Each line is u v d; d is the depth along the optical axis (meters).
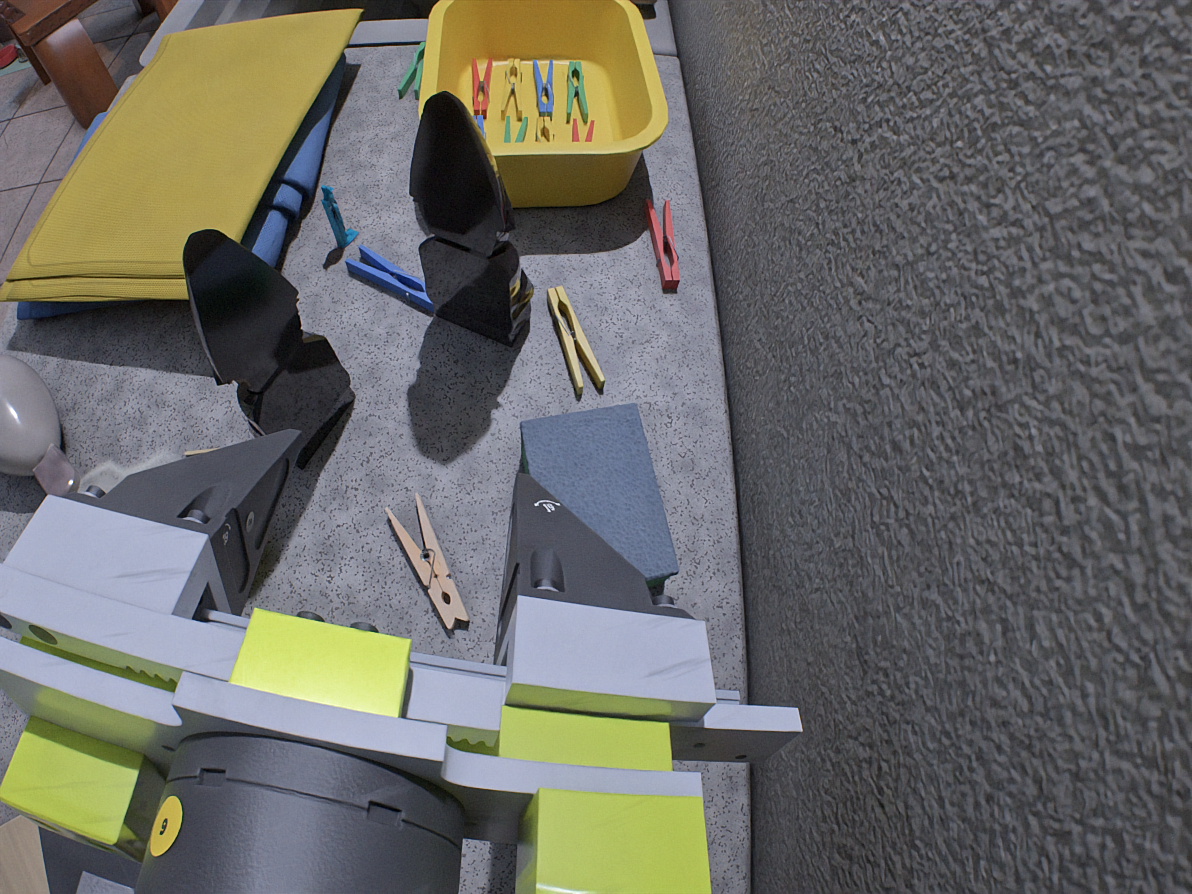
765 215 0.323
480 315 0.361
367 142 0.443
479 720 0.104
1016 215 0.134
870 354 0.216
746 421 0.357
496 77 0.474
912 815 0.165
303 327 0.380
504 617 0.155
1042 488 0.128
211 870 0.068
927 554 0.177
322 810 0.079
